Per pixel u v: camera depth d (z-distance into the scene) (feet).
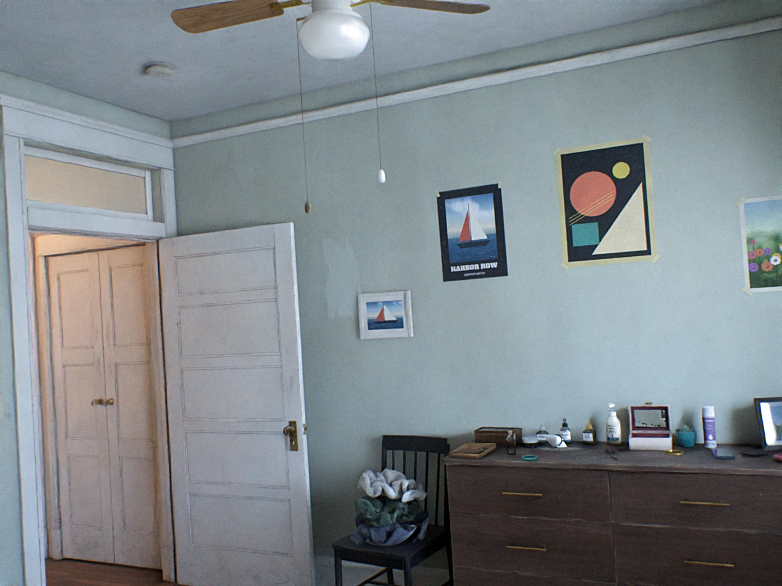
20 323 10.954
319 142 12.929
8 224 10.889
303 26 6.886
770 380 9.896
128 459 14.917
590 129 10.912
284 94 13.087
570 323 11.047
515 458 9.988
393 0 7.293
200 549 13.417
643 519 9.151
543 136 11.216
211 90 12.593
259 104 13.478
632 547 9.208
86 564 15.242
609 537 9.329
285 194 13.238
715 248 10.184
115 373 15.045
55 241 15.682
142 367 14.749
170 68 11.158
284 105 13.243
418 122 12.110
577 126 10.994
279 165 13.293
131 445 14.852
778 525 8.509
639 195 10.611
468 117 11.735
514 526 9.862
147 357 14.663
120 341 15.003
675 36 10.400
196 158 14.113
